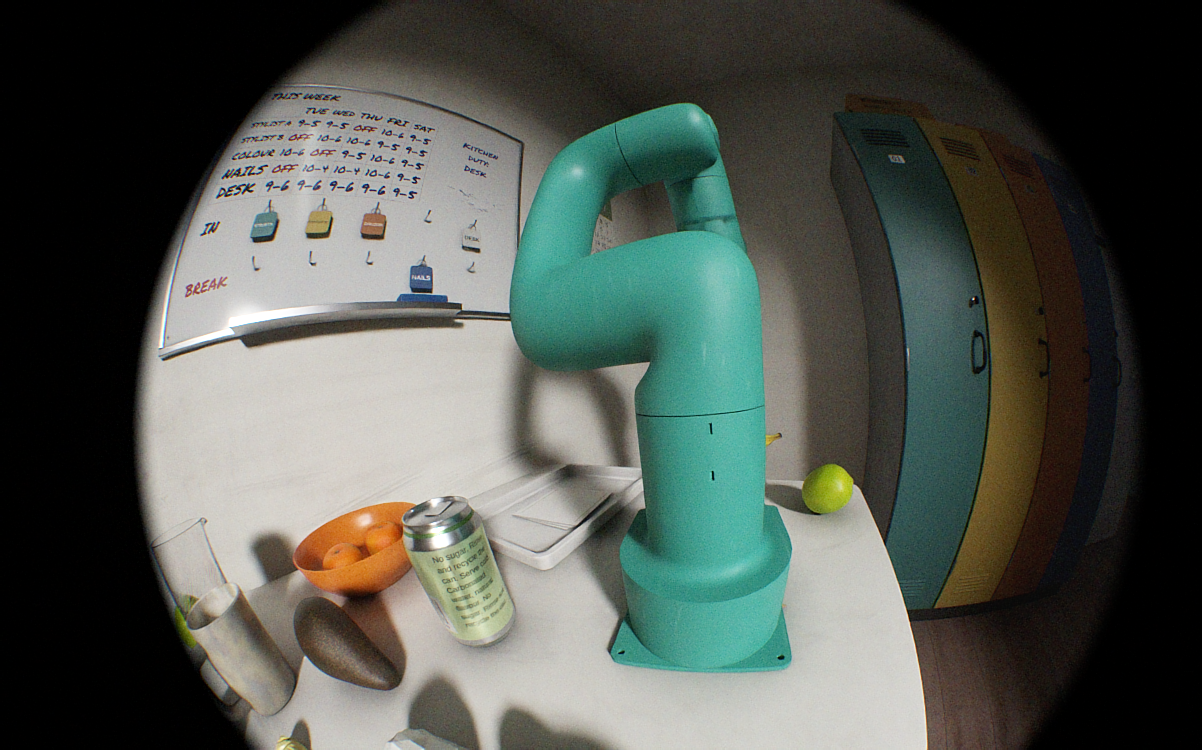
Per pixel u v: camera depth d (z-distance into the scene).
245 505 0.123
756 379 0.141
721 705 0.117
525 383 0.667
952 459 0.480
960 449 0.462
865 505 0.315
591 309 0.146
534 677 0.144
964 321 0.393
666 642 0.150
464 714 0.100
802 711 0.096
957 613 0.473
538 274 0.165
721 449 0.139
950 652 0.365
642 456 0.168
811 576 0.219
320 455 0.265
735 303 0.126
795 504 0.365
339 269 0.249
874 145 0.357
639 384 0.160
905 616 0.131
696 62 0.626
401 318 0.386
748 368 0.136
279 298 0.160
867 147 0.373
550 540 0.341
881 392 0.753
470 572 0.158
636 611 0.166
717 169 0.230
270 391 0.178
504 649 0.168
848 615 0.159
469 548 0.161
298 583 0.156
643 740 0.098
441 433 0.479
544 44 0.391
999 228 0.213
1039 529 0.252
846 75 0.391
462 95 0.298
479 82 0.310
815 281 0.934
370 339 0.338
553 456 0.752
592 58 0.581
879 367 0.754
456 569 0.151
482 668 0.145
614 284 0.138
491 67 0.304
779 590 0.148
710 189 0.242
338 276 0.251
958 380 0.440
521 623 0.200
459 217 0.436
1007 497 0.359
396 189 0.289
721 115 0.847
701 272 0.123
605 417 0.953
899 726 0.053
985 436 0.412
